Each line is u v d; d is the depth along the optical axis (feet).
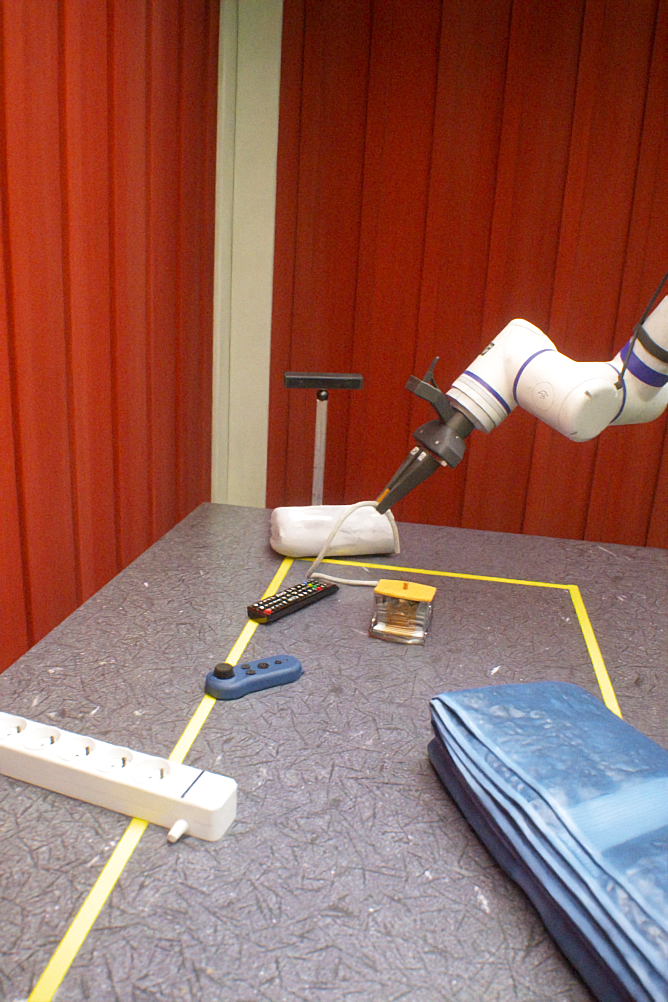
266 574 4.529
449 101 5.877
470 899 2.190
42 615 3.971
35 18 3.372
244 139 6.215
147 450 5.266
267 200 6.322
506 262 6.184
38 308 3.713
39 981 1.839
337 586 4.282
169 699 3.153
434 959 1.980
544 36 5.670
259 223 6.386
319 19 5.866
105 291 4.399
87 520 4.382
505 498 6.731
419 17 5.782
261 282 6.522
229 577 4.453
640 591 4.575
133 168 4.573
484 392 3.857
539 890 2.107
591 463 6.516
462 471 6.731
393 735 2.991
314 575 4.286
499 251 6.127
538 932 2.080
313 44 5.926
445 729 2.593
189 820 2.370
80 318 4.051
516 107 5.806
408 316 6.441
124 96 4.244
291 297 6.566
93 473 4.497
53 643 3.555
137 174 4.637
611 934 1.796
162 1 4.678
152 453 5.267
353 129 6.099
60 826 2.386
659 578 4.802
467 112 5.918
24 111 3.315
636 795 2.218
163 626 3.796
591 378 3.524
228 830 2.421
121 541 4.898
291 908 2.126
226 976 1.896
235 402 6.860
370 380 6.648
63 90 3.644
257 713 3.091
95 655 3.471
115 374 4.587
